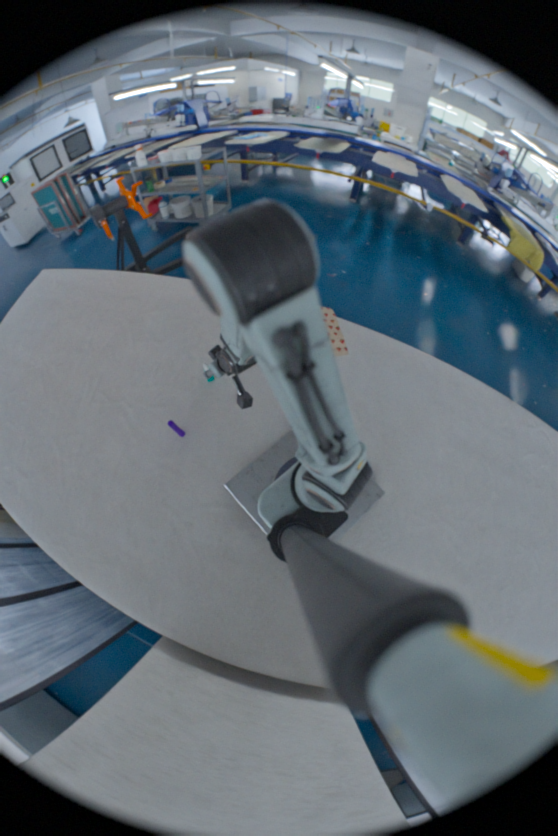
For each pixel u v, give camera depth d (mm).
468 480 650
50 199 1683
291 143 1889
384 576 82
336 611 74
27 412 700
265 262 113
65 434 678
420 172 1711
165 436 684
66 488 625
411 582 70
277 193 2534
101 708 201
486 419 714
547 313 2127
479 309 1952
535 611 470
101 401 715
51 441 669
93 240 2297
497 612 500
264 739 267
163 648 521
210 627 526
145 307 834
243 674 530
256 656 501
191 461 664
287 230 108
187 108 1617
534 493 627
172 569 573
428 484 648
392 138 1953
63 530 584
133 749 134
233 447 677
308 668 487
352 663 52
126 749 126
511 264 2425
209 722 288
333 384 191
